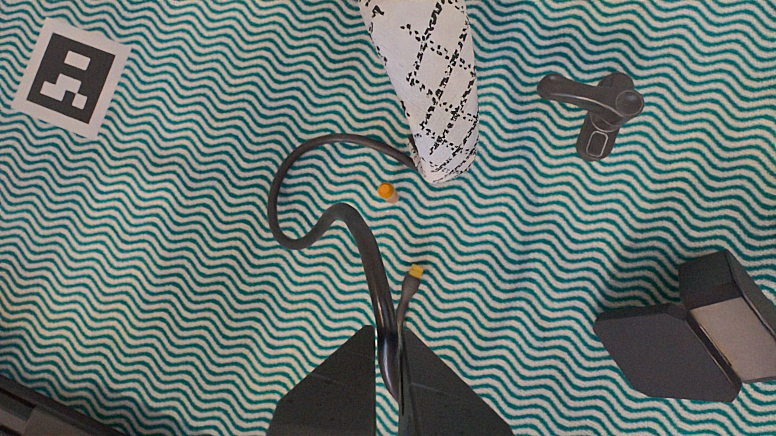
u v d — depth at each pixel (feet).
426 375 0.387
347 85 1.041
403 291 0.959
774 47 0.939
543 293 0.962
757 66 0.941
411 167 0.992
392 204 1.012
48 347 1.088
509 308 0.969
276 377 1.019
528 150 0.984
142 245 1.076
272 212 0.970
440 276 0.990
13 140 1.133
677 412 0.918
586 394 0.940
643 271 0.942
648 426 0.923
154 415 1.047
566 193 0.969
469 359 0.972
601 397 0.936
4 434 0.982
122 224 1.085
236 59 1.077
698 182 0.940
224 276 1.047
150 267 1.070
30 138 1.128
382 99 1.029
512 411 0.955
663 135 0.954
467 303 0.980
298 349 1.017
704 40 0.956
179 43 1.097
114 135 1.102
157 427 1.044
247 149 1.060
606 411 0.934
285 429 0.290
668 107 0.956
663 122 0.955
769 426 0.898
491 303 0.974
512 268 0.973
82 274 1.089
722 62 0.949
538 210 0.974
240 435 1.020
